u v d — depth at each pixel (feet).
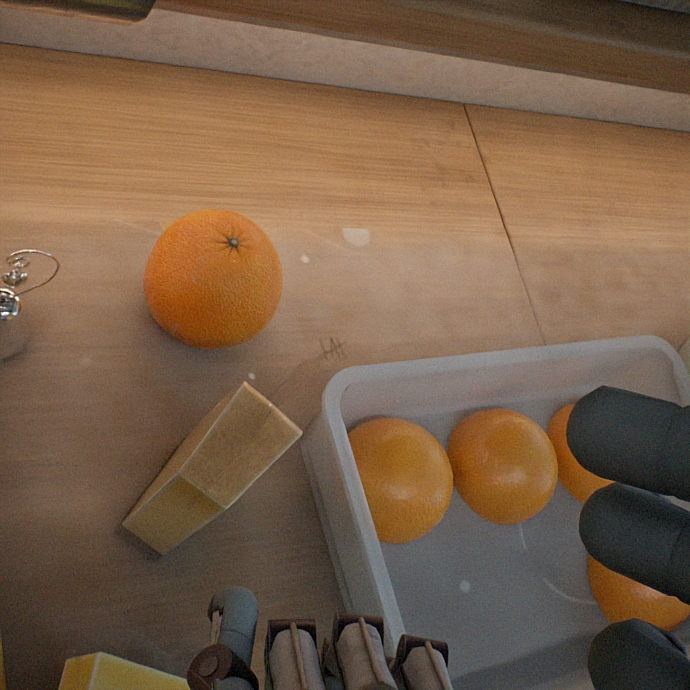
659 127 2.731
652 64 1.981
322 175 2.018
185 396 1.638
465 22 1.699
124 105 1.849
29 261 1.349
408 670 0.963
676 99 2.601
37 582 1.392
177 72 1.950
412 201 2.113
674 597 1.807
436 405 1.893
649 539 0.433
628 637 0.445
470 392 1.950
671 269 2.460
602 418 0.412
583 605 1.850
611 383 2.164
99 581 1.435
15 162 1.679
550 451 1.818
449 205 2.165
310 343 1.812
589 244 2.344
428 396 1.893
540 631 1.776
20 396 1.501
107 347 1.608
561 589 1.842
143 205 1.768
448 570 1.738
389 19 1.640
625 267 2.373
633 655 0.437
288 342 1.789
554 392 2.065
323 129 2.079
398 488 1.622
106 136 1.797
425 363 1.927
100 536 1.465
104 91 1.840
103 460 1.519
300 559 1.607
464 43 1.757
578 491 1.926
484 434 1.792
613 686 0.439
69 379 1.552
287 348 1.782
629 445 0.399
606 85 2.445
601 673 0.446
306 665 0.900
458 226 2.149
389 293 1.963
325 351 1.821
